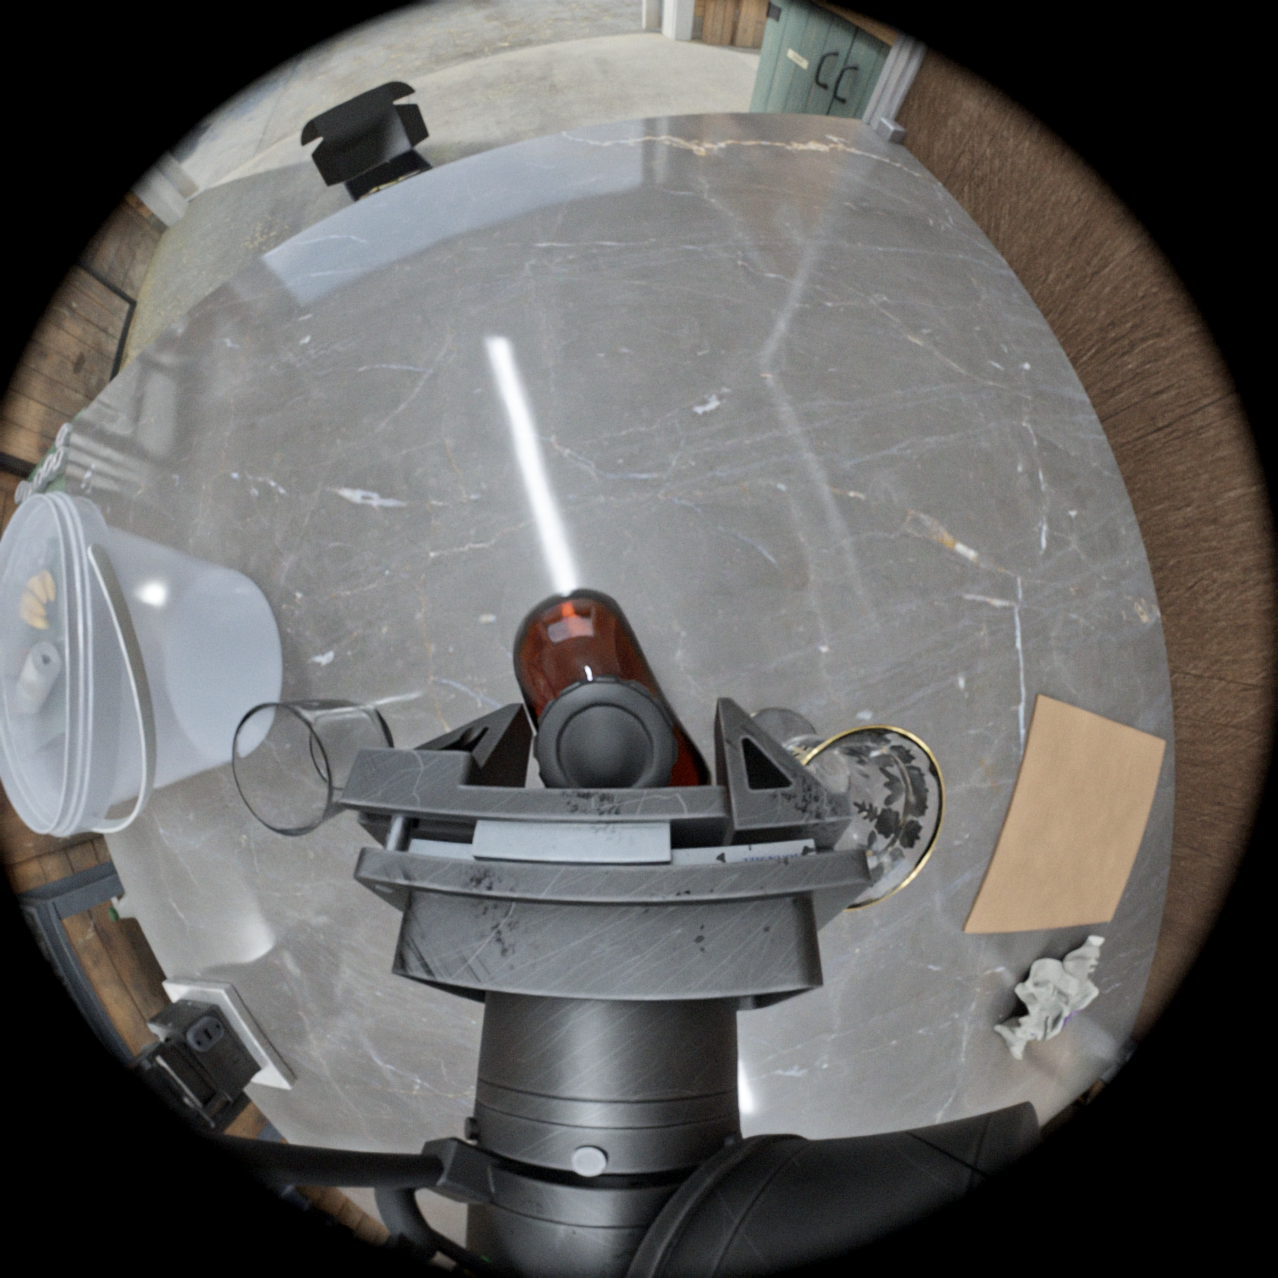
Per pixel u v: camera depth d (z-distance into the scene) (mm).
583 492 321
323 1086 294
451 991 94
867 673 313
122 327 1187
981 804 306
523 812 93
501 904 82
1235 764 204
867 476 320
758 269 331
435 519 322
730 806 120
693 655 315
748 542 318
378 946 305
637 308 329
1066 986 247
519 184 340
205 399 333
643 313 329
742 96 1299
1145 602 312
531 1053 64
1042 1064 282
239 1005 293
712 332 327
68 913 406
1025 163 214
